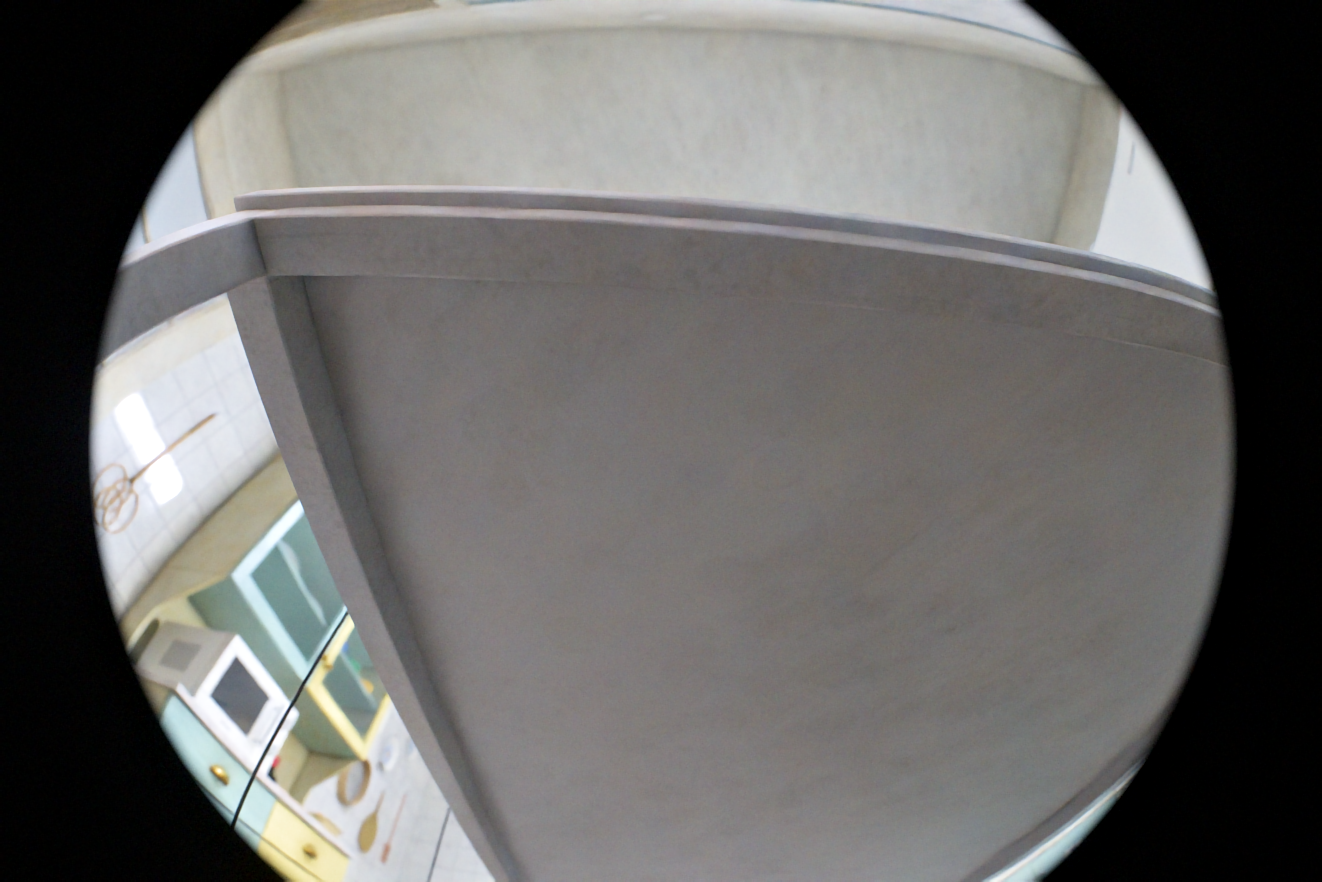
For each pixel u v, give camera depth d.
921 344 0.359
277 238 0.289
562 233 0.289
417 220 0.285
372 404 0.399
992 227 2.022
